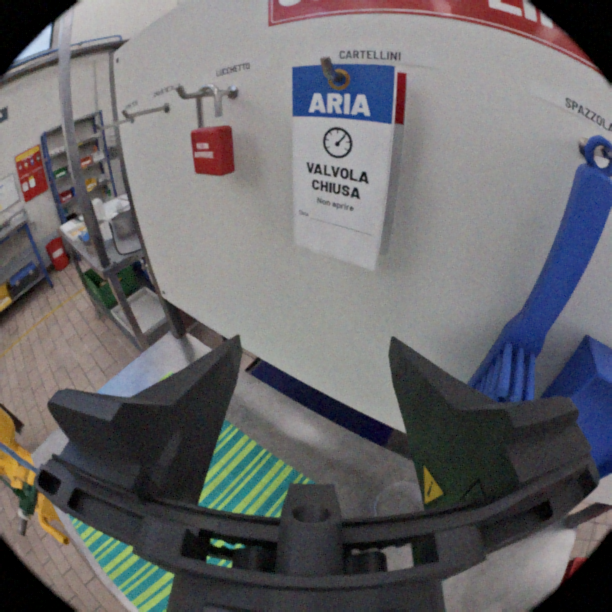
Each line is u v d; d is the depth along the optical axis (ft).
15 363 4.898
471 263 0.543
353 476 1.239
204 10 0.446
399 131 0.425
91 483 0.168
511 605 0.445
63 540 1.771
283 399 1.605
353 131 0.410
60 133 6.577
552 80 0.216
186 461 0.253
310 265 0.827
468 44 0.275
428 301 0.663
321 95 0.395
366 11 0.322
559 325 0.461
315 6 0.354
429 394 0.274
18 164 5.481
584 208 0.256
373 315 0.795
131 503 0.166
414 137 0.465
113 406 0.165
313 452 1.351
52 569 1.518
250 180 0.768
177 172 0.932
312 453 1.346
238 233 0.929
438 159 0.464
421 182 0.514
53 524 2.287
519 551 0.713
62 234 4.324
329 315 0.900
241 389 1.653
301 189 0.538
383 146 0.398
